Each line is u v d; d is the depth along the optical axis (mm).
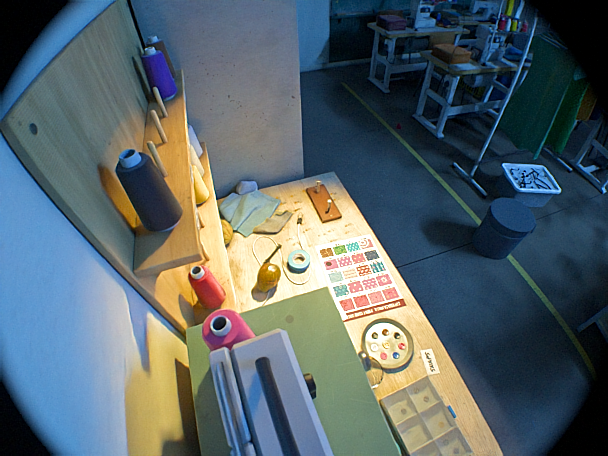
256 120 1016
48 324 195
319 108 3453
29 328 174
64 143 256
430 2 2906
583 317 1663
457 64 2452
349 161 2771
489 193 2426
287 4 763
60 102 259
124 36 546
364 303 884
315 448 220
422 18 3131
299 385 252
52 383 178
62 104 263
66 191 245
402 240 2146
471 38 4476
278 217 1123
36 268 199
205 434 350
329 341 423
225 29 767
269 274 873
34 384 160
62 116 260
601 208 2268
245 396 248
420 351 783
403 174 2619
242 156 1111
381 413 359
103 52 407
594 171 2602
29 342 170
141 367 324
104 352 259
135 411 277
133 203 341
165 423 333
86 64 336
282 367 262
